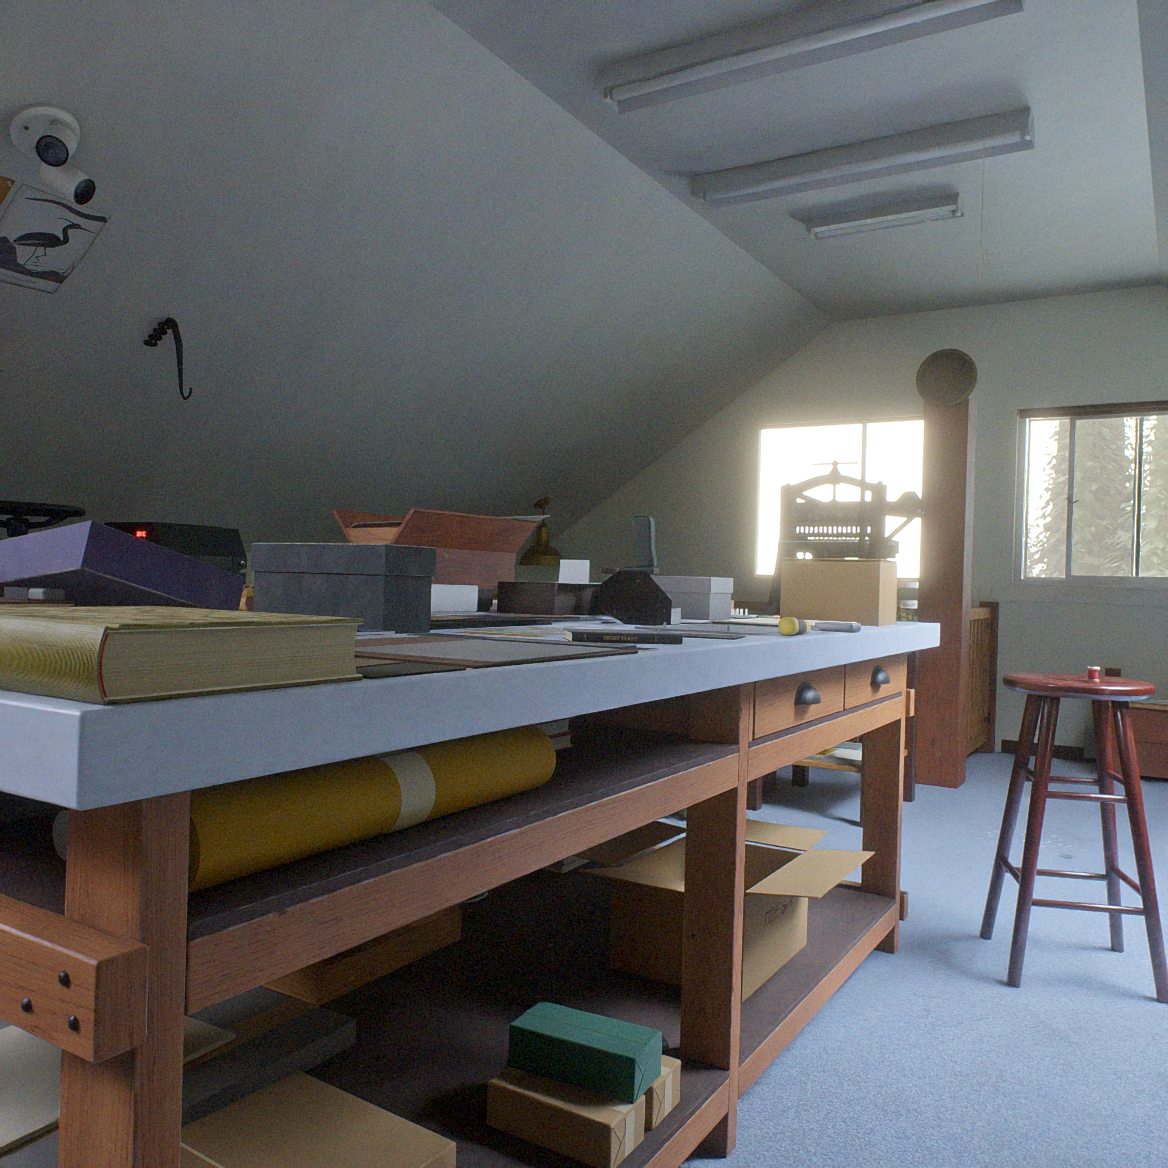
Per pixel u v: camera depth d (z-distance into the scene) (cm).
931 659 458.0
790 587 227.4
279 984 179.2
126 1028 64.3
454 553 233.6
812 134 359.5
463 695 85.8
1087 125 346.5
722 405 645.2
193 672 63.9
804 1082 179.9
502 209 376.9
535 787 116.2
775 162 380.8
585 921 221.0
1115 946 250.3
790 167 375.7
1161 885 309.5
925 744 458.9
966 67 310.5
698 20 288.9
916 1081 181.5
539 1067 139.1
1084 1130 166.5
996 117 339.0
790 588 227.4
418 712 80.8
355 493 519.1
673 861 217.8
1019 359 556.3
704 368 583.3
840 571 221.7
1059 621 543.9
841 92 328.4
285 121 296.8
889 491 595.1
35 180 275.5
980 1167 155.0
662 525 672.8
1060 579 554.4
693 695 159.4
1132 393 526.9
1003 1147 160.7
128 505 433.1
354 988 181.3
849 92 328.3
